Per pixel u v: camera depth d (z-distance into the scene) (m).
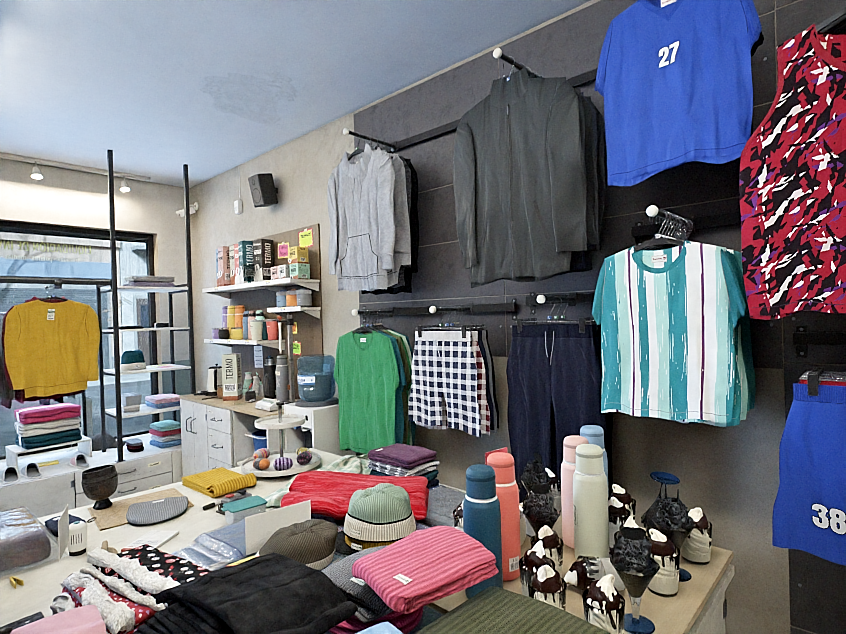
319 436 2.939
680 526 1.279
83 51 2.331
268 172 3.803
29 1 1.960
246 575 1.017
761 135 1.298
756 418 1.706
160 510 1.921
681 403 1.525
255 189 3.605
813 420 1.336
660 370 1.560
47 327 3.539
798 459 1.357
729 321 1.430
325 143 3.309
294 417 2.571
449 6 2.071
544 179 1.788
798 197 1.253
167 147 3.648
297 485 1.848
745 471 1.732
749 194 1.316
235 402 3.549
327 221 3.317
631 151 1.629
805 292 1.245
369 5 2.048
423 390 2.417
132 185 4.426
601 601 1.016
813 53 1.223
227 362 3.624
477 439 2.517
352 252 2.644
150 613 1.146
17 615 1.291
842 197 1.192
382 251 2.483
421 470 2.075
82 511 1.995
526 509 1.398
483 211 1.970
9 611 1.310
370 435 2.686
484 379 2.220
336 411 3.033
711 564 1.367
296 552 1.283
